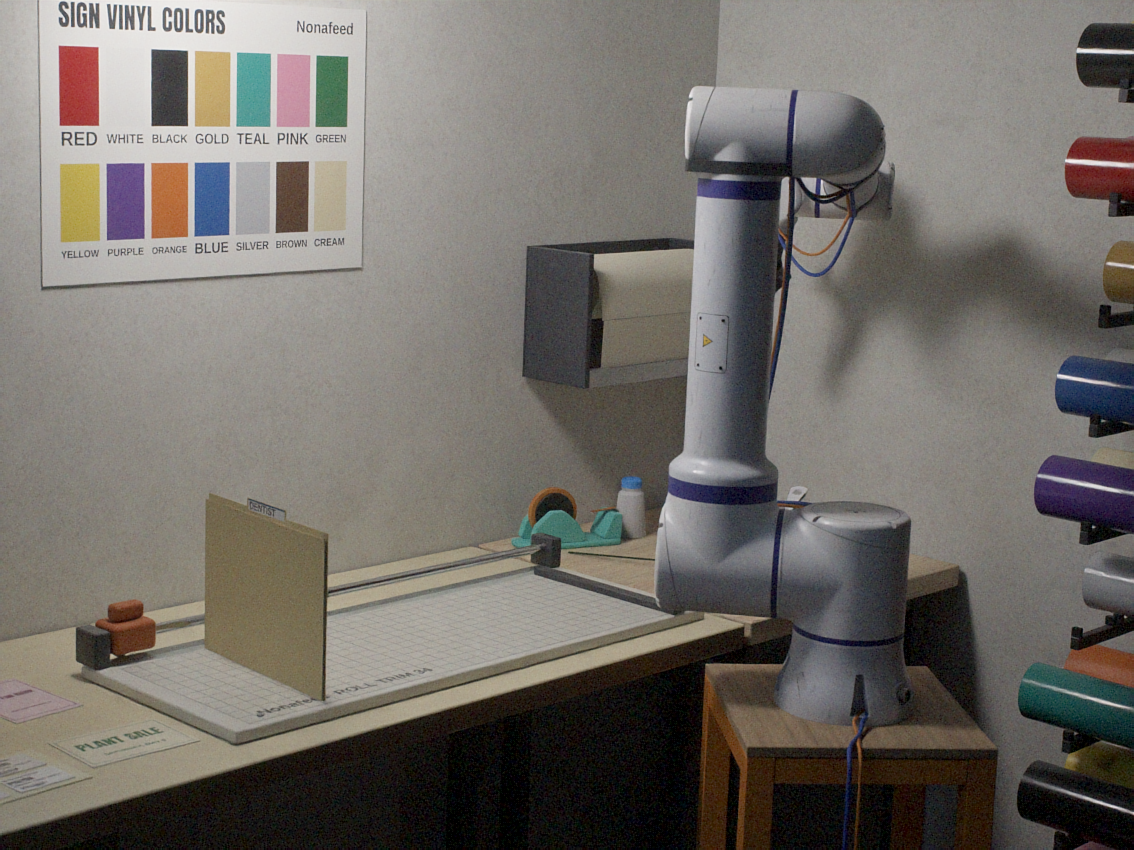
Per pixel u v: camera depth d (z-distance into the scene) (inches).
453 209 135.12
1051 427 135.37
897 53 140.99
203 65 118.64
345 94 126.72
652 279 142.27
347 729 101.88
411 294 133.55
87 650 107.80
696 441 109.78
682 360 145.14
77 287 114.90
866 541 107.69
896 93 141.38
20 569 115.05
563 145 141.84
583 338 137.41
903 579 109.52
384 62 128.81
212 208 120.67
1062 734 137.27
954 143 138.45
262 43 121.48
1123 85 116.34
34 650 113.11
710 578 109.53
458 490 139.55
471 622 119.25
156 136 117.03
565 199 142.83
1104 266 124.37
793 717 109.79
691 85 150.80
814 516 109.17
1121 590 125.92
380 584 122.31
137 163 116.38
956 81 137.84
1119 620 125.80
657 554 109.98
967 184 138.05
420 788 141.36
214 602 110.95
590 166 144.18
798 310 149.48
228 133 120.68
